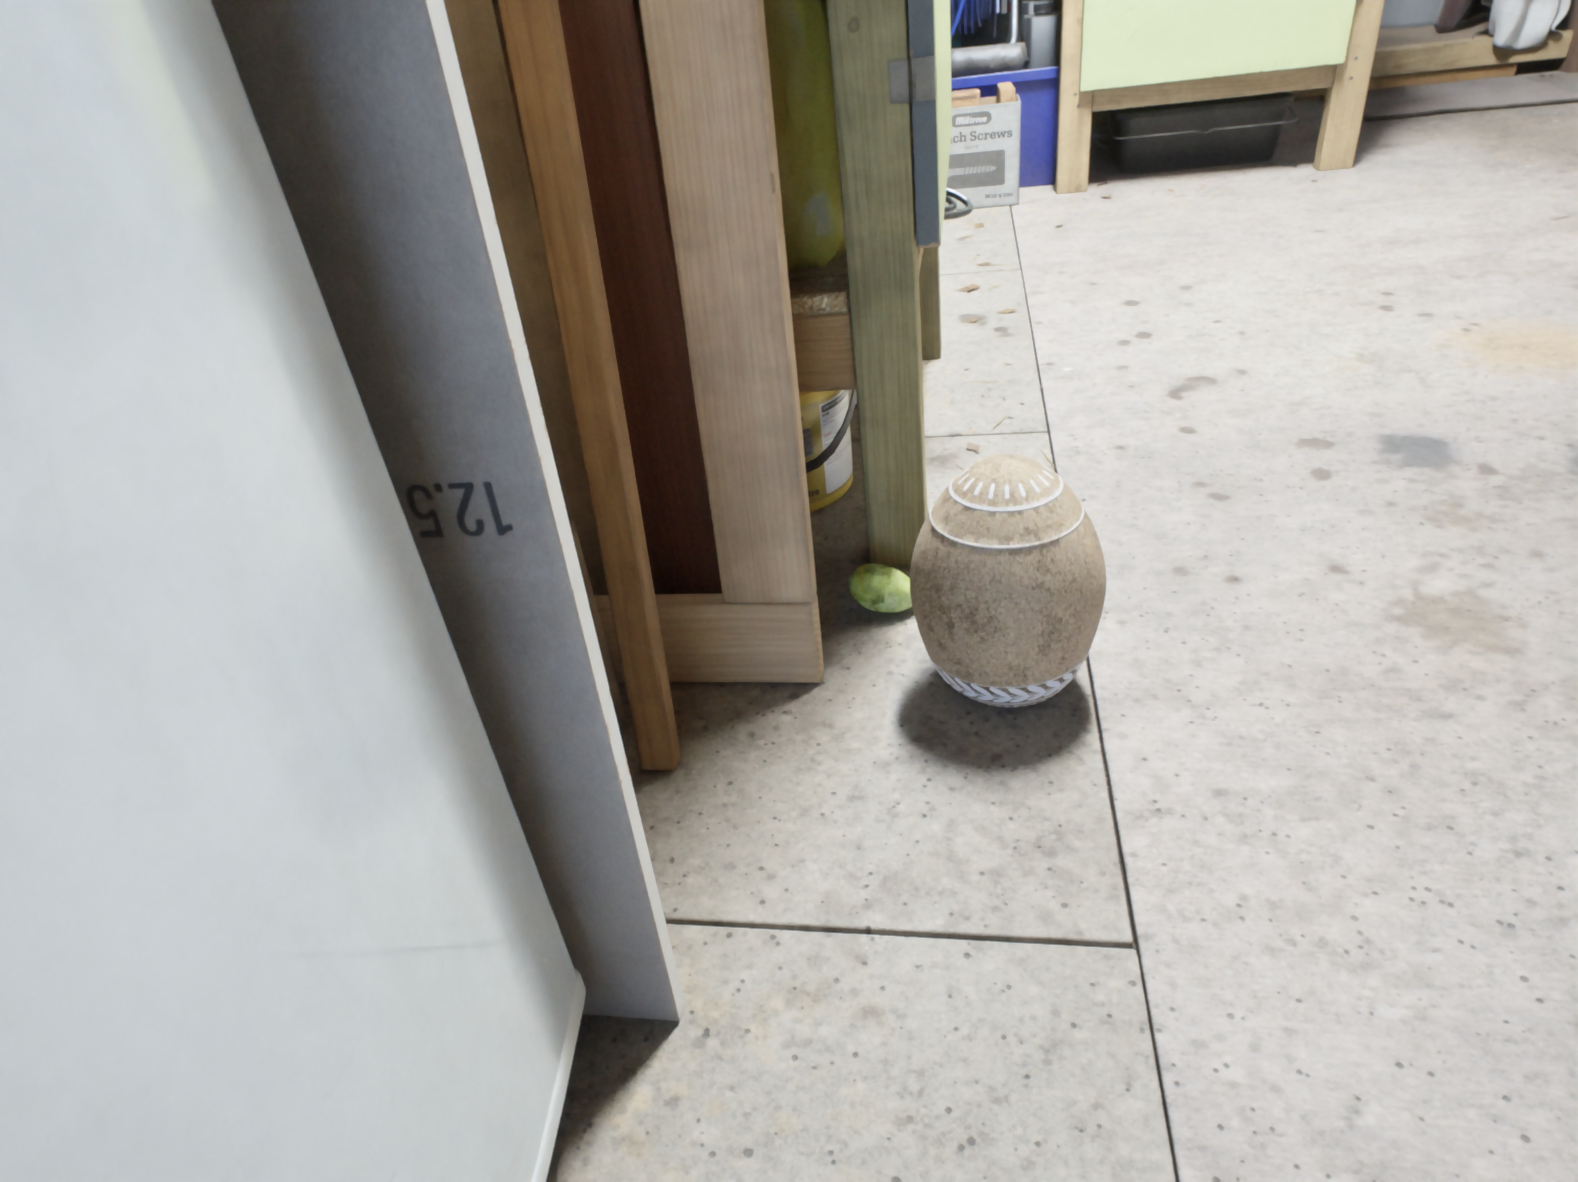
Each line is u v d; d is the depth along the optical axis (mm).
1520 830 553
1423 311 1257
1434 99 2504
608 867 458
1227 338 1256
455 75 296
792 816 628
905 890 568
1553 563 764
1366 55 1875
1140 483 953
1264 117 2076
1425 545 806
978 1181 429
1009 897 555
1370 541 820
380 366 342
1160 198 1954
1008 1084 464
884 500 834
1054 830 593
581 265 530
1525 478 878
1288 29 1854
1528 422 967
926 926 545
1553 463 894
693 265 608
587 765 426
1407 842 555
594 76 569
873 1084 472
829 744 683
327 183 311
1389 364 1127
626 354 664
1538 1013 463
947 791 631
